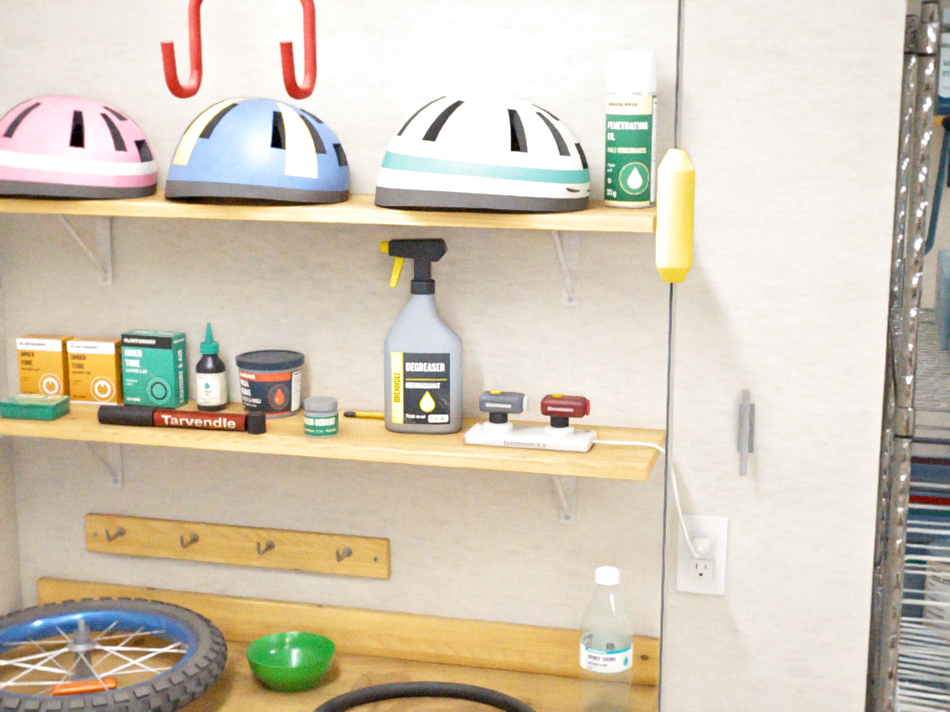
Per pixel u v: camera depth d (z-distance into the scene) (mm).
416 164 1869
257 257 2177
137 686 1934
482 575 2188
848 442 2014
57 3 2176
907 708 2399
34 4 2185
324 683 2142
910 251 2100
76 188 1996
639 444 1971
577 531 2137
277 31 2100
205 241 2192
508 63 2027
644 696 2101
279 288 2178
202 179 1940
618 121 1904
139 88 2170
